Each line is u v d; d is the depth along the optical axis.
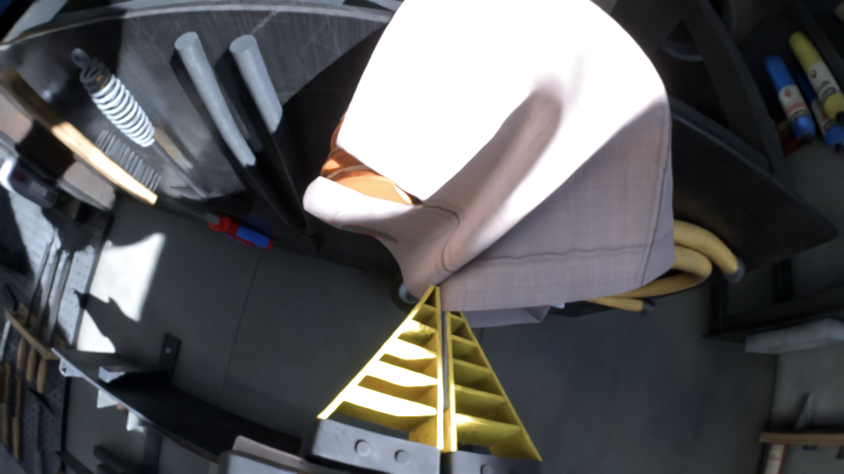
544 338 0.613
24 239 0.537
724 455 0.516
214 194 0.382
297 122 0.205
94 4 0.575
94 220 0.586
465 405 0.123
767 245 0.176
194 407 0.454
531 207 0.125
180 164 0.322
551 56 0.112
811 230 0.133
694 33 0.271
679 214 0.188
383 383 0.116
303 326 0.587
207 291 0.588
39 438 0.361
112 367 0.373
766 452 0.494
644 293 0.317
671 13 0.334
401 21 0.119
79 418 0.441
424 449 0.089
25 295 0.490
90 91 0.160
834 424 0.278
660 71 0.899
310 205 0.200
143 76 0.175
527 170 0.120
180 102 0.202
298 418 0.529
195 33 0.135
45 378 0.409
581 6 0.104
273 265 0.619
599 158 0.142
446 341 0.134
